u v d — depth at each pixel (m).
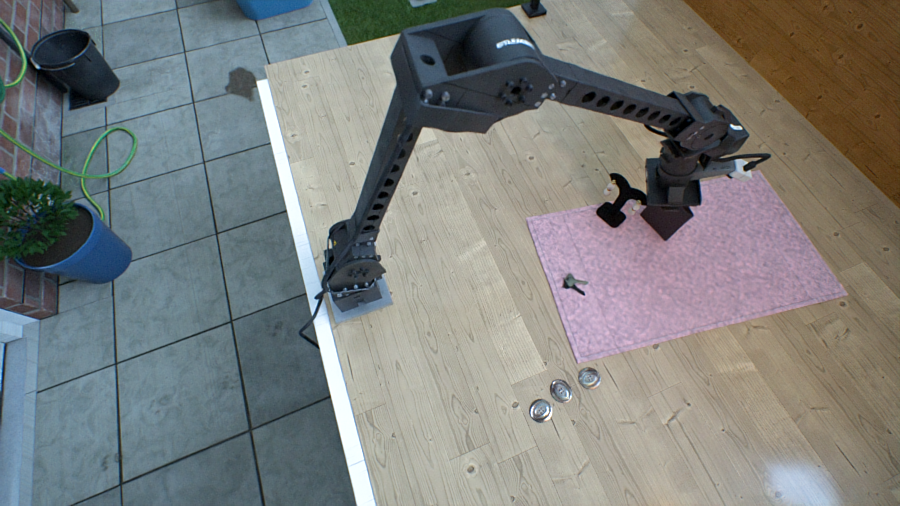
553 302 0.804
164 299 1.717
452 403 0.716
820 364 0.757
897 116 0.871
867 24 0.868
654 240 0.867
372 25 2.559
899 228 0.895
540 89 0.401
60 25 2.473
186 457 1.452
